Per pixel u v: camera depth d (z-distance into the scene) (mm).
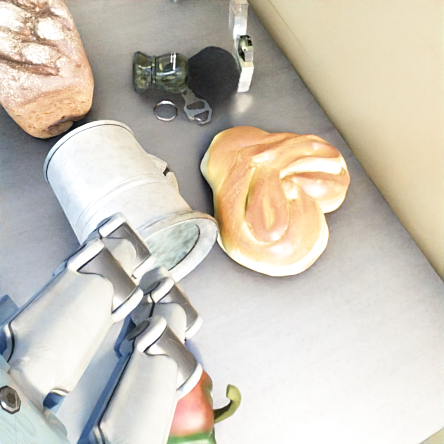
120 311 123
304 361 394
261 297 414
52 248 412
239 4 485
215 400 374
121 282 125
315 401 382
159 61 463
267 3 548
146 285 177
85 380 370
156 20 540
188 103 490
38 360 85
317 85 520
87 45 513
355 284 429
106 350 381
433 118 387
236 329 400
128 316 157
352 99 474
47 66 386
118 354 137
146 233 312
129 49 517
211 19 550
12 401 66
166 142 471
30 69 385
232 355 390
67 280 114
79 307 105
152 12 544
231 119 492
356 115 478
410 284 435
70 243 416
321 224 407
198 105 495
